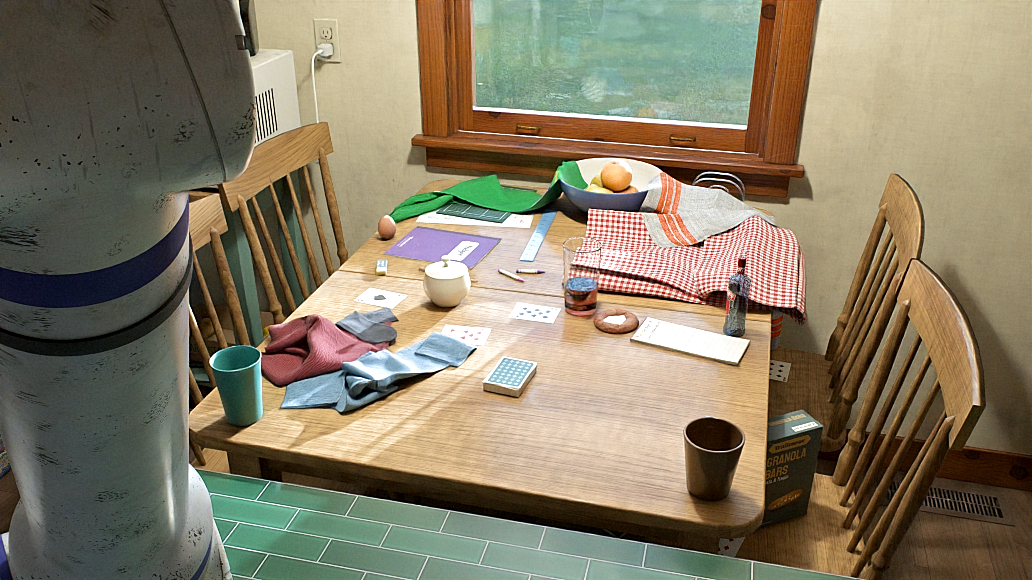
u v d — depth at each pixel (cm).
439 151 246.5
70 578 70.2
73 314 44.0
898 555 223.6
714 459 122.4
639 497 128.1
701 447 130.4
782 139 220.8
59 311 43.5
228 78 38.2
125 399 51.7
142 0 36.3
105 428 53.0
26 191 36.3
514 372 154.8
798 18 207.9
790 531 166.1
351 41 240.9
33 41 34.1
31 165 35.5
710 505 126.5
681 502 127.1
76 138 35.8
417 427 143.3
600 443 139.5
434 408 148.1
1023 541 227.9
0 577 75.9
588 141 242.1
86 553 66.0
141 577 71.9
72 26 34.8
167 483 64.0
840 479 176.9
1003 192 214.5
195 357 266.9
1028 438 239.9
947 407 134.3
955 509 247.9
